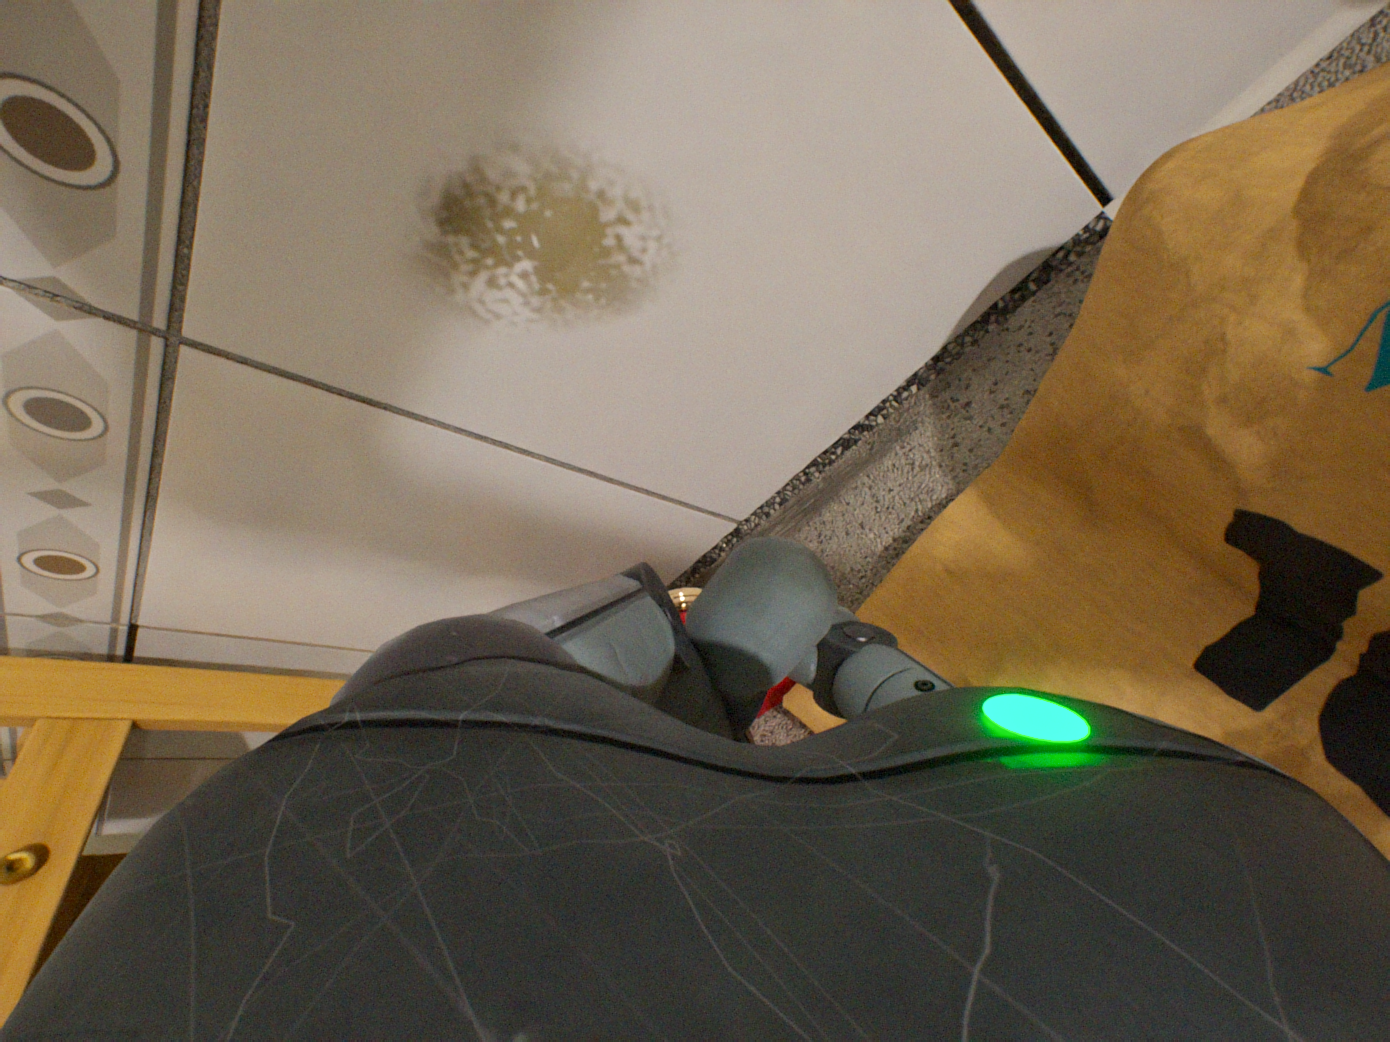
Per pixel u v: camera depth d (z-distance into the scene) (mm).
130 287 182
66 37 139
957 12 169
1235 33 180
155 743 428
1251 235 142
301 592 317
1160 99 191
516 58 154
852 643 130
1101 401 175
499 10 146
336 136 160
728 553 345
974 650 212
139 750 432
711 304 221
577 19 150
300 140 160
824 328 238
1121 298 172
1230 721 161
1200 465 150
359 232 180
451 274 195
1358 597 130
